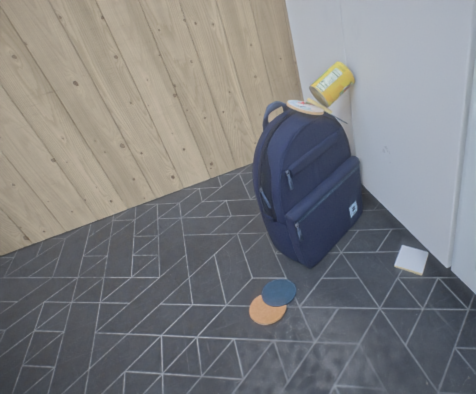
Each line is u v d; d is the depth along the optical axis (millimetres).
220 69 1286
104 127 1223
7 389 843
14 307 1065
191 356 825
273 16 1269
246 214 1243
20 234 1284
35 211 1266
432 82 606
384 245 1007
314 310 870
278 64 1365
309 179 898
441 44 552
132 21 1105
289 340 815
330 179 940
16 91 1073
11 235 1274
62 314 1006
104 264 1155
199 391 754
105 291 1051
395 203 921
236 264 1049
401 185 853
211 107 1341
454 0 496
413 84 660
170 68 1216
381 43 713
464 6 483
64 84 1114
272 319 849
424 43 589
